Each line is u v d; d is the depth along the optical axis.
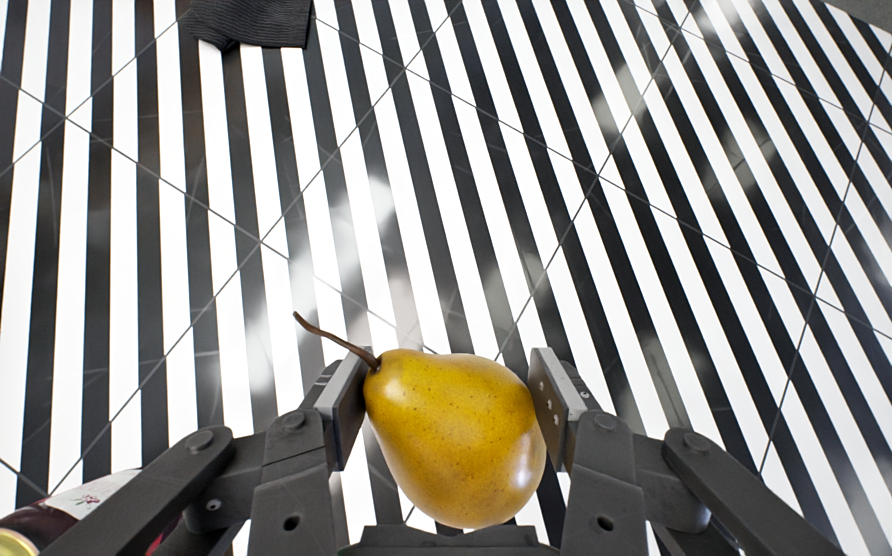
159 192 0.351
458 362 0.118
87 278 0.325
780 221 0.385
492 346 0.331
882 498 0.316
